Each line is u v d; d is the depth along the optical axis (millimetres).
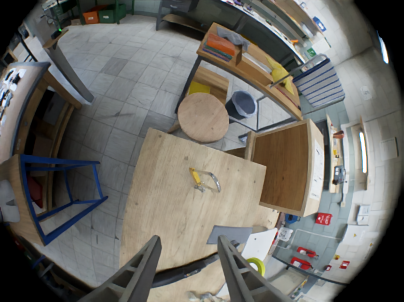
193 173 289
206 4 1168
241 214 337
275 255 1284
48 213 286
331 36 583
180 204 289
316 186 261
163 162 297
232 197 338
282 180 353
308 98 512
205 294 215
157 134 305
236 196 343
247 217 342
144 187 270
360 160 583
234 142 1447
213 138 668
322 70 299
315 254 592
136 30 1320
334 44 665
